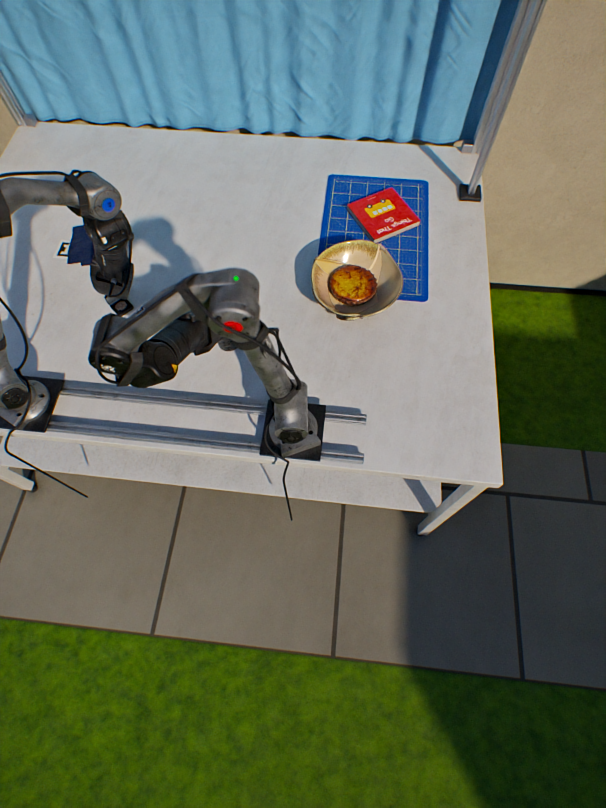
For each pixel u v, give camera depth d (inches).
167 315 24.23
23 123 59.82
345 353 44.77
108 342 26.65
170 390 43.36
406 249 50.13
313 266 45.97
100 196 33.19
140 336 25.87
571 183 64.27
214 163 56.63
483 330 45.65
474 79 51.07
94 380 43.95
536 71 52.26
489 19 45.99
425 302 47.21
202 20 48.48
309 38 48.74
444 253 49.94
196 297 24.02
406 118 55.03
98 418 42.25
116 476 59.86
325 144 57.80
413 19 46.33
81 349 45.45
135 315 25.27
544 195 66.41
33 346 45.69
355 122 56.02
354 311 46.28
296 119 57.10
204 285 23.44
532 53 50.72
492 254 77.50
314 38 48.77
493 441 40.68
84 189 32.41
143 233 51.89
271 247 50.70
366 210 51.71
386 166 55.91
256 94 54.68
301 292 48.00
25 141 58.97
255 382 43.57
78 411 42.58
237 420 41.94
